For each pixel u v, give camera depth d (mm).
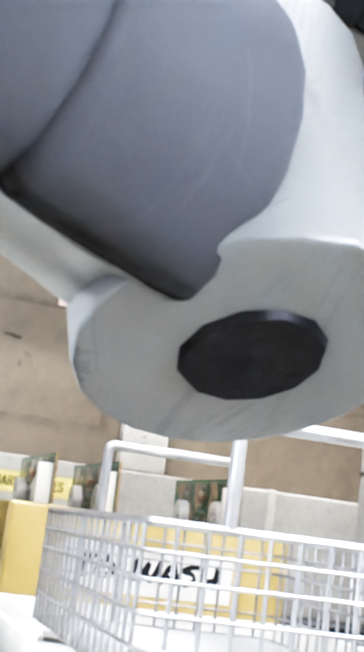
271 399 68
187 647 534
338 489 1063
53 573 554
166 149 51
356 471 1071
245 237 55
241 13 54
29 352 998
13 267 1005
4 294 999
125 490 968
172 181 52
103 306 59
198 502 799
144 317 60
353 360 66
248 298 59
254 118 54
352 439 413
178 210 53
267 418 70
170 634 581
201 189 53
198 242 55
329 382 67
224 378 65
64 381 1004
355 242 57
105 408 67
